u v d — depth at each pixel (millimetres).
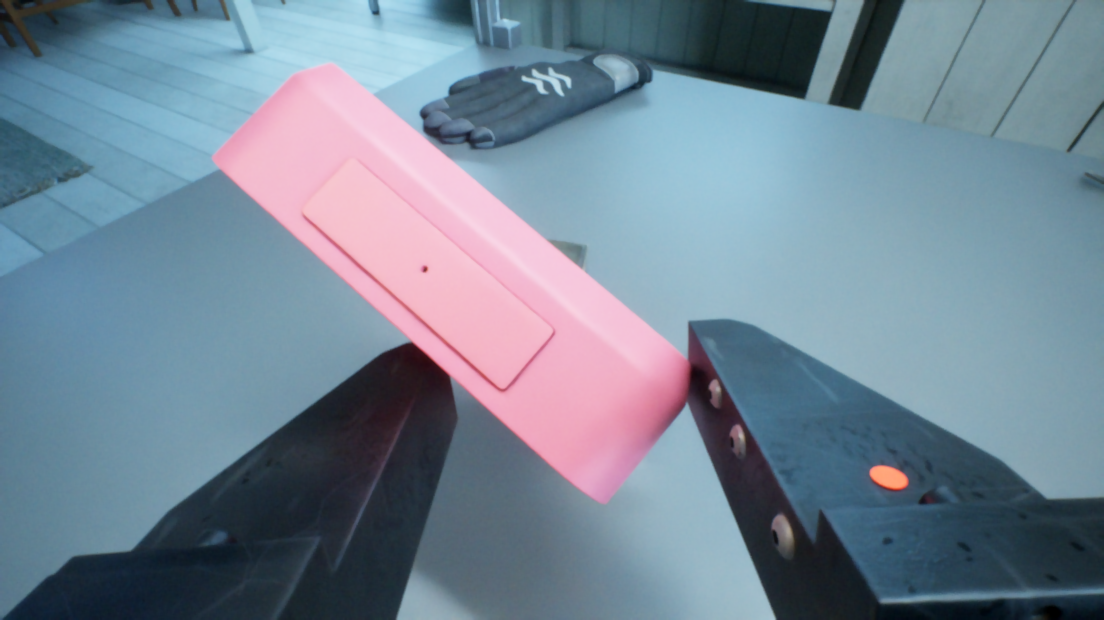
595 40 1701
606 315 119
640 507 245
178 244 403
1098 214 397
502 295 116
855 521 62
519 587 222
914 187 430
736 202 422
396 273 118
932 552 57
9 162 1994
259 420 286
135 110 2319
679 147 488
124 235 413
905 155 466
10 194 1829
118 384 307
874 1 1208
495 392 115
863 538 60
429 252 118
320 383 303
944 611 53
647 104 556
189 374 311
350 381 120
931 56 876
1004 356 303
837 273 358
